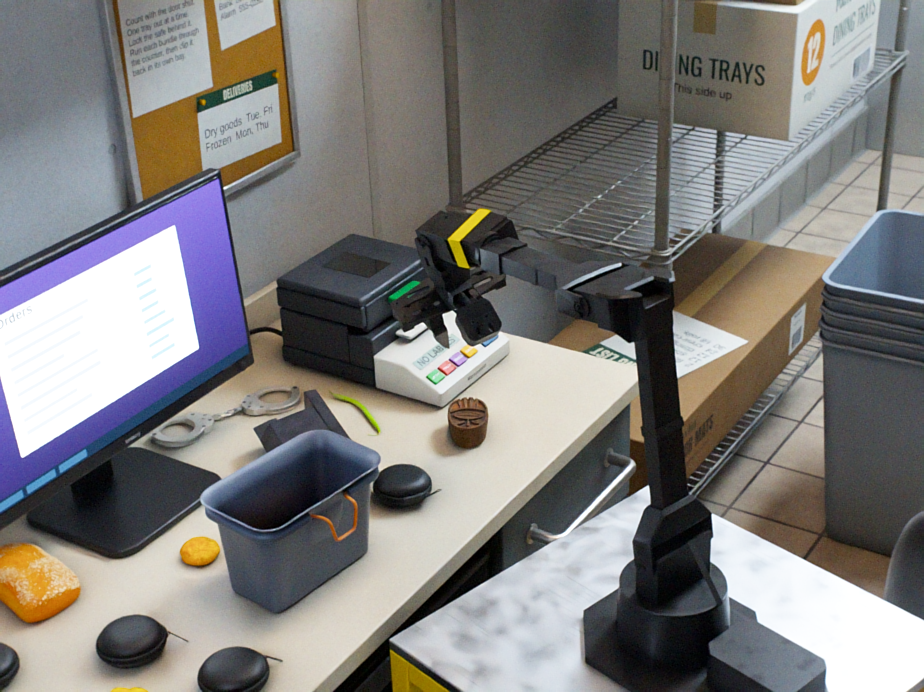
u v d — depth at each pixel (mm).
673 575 1716
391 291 2307
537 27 3115
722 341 3204
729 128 3100
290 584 1830
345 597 1861
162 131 2229
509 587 1887
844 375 2982
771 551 1934
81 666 1769
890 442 3006
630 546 1953
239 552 1822
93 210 2164
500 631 1812
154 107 2202
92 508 2033
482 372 2327
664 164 2538
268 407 2252
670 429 1662
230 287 2105
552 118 3260
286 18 2403
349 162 2664
